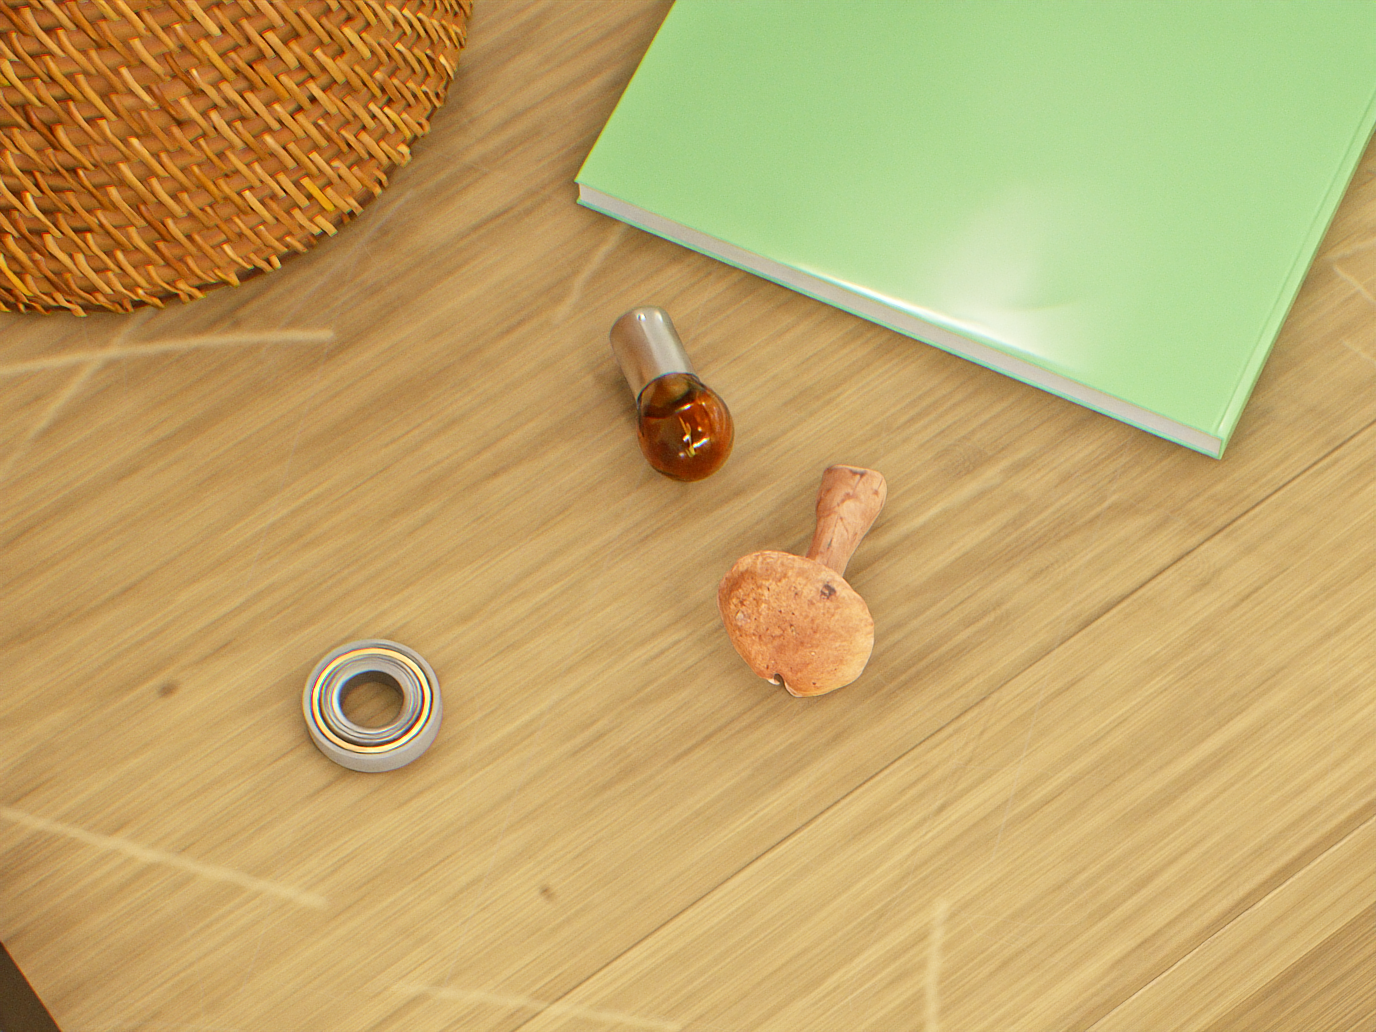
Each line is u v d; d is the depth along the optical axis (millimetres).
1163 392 866
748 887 826
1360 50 905
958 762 840
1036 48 900
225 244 853
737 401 872
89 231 833
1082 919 827
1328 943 1011
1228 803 840
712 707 842
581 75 903
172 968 811
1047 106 894
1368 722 850
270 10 790
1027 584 858
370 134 858
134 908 816
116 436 859
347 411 865
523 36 907
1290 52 903
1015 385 878
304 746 833
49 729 831
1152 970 828
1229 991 895
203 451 859
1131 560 862
